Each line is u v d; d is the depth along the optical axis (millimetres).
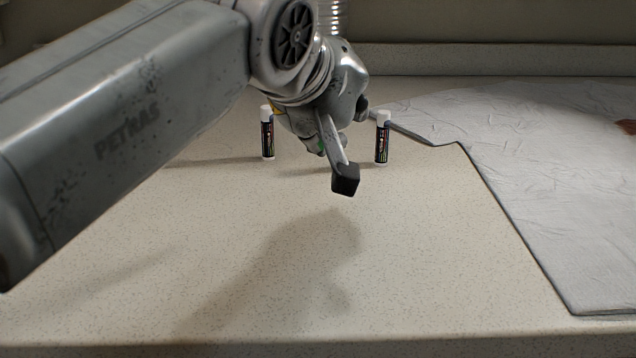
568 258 490
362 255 499
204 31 252
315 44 344
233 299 442
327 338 406
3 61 987
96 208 228
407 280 466
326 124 404
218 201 585
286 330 411
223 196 595
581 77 1023
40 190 198
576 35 1009
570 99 891
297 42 308
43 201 201
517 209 569
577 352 423
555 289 457
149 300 439
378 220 554
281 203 583
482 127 774
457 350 416
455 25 992
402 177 640
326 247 510
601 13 991
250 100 880
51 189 202
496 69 1014
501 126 778
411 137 749
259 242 516
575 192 602
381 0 966
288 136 748
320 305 436
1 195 184
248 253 500
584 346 420
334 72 393
